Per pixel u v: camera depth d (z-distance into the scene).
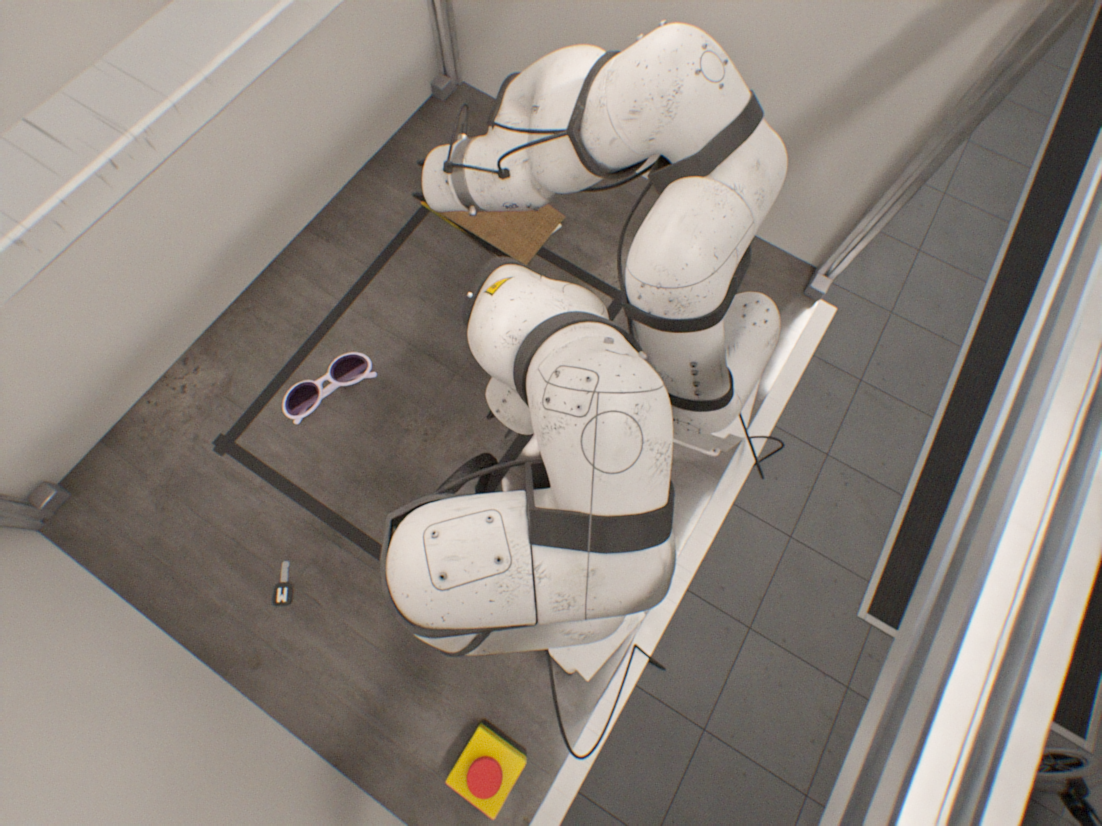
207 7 0.207
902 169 0.707
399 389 0.844
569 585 0.302
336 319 0.879
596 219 0.953
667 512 0.300
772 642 1.573
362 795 0.662
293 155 0.833
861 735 0.171
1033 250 2.025
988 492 0.190
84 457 0.798
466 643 0.440
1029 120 2.230
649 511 0.294
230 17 0.205
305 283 0.898
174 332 0.818
